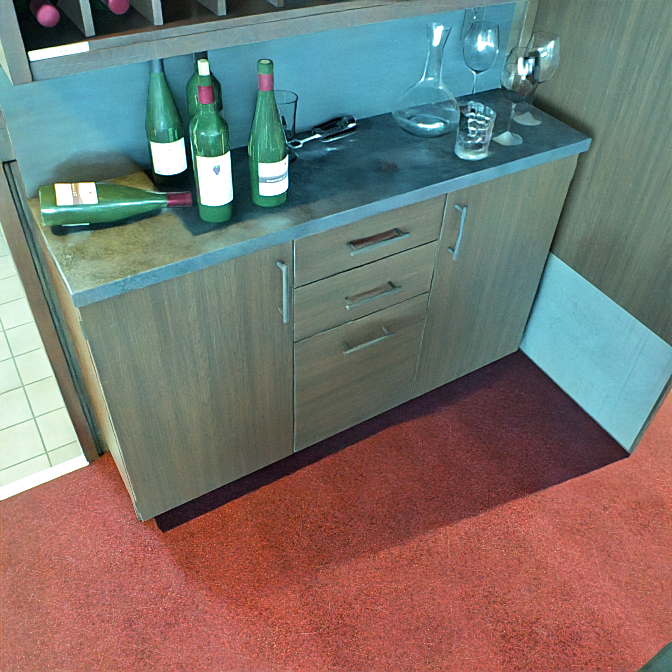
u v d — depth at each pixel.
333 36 1.539
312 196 1.438
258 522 1.856
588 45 1.724
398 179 1.508
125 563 1.747
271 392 1.681
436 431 2.123
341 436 2.093
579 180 1.903
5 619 1.619
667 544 1.850
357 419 1.984
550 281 2.143
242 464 1.808
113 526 1.826
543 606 1.705
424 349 1.943
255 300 1.451
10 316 2.440
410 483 1.973
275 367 1.629
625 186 1.767
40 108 1.289
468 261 1.789
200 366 1.486
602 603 1.715
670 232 1.687
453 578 1.755
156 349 1.384
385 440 2.088
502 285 1.957
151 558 1.761
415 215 1.560
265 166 1.329
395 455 2.047
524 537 1.853
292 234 1.362
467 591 1.729
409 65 1.708
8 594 1.667
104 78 1.320
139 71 1.349
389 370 1.912
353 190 1.464
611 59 1.676
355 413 1.957
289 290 1.489
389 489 1.955
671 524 1.898
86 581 1.704
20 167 1.339
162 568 1.742
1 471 1.940
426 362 1.994
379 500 1.926
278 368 1.637
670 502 1.954
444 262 1.734
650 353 1.868
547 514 1.911
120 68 1.325
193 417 1.580
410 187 1.484
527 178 1.703
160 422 1.528
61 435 2.048
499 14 1.760
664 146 1.623
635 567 1.794
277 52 1.488
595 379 2.100
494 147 1.646
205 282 1.344
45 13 0.917
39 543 1.777
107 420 1.533
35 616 1.629
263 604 1.682
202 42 1.044
